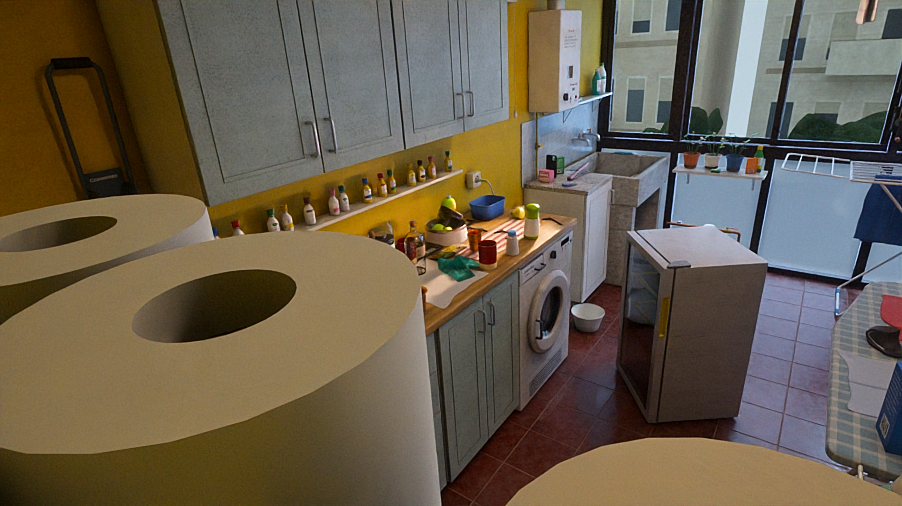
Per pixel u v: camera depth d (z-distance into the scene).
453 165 2.748
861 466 1.132
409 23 1.825
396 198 2.418
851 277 3.670
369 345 0.113
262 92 1.404
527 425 2.538
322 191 2.044
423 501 0.143
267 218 1.858
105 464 0.088
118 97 1.400
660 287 2.221
